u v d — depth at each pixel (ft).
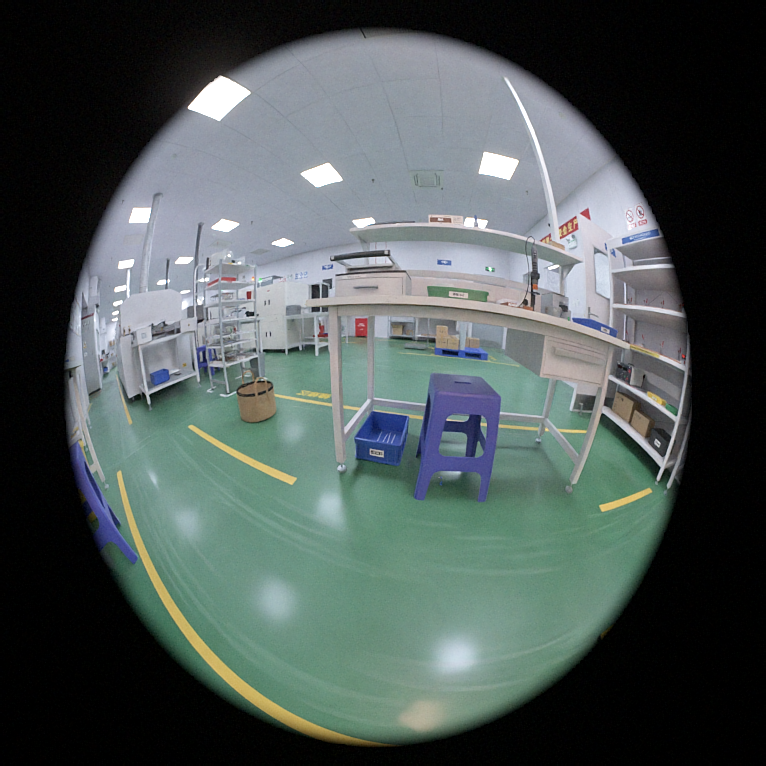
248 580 1.385
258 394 4.600
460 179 8.294
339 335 2.790
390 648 0.981
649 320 1.860
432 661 0.811
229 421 4.622
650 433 1.794
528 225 10.855
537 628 0.727
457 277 3.788
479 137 4.496
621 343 1.325
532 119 2.015
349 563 1.860
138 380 4.863
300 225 15.396
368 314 2.557
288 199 10.567
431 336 20.417
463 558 1.834
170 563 1.012
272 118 3.318
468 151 5.706
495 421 2.376
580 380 1.917
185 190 4.732
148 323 5.606
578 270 6.453
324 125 4.598
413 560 1.898
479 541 2.008
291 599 1.345
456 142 5.312
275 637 0.908
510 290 3.382
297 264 24.395
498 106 2.302
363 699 0.483
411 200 11.879
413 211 13.600
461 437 4.359
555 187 5.198
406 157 7.151
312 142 5.589
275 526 2.179
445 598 1.418
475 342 14.926
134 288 11.713
